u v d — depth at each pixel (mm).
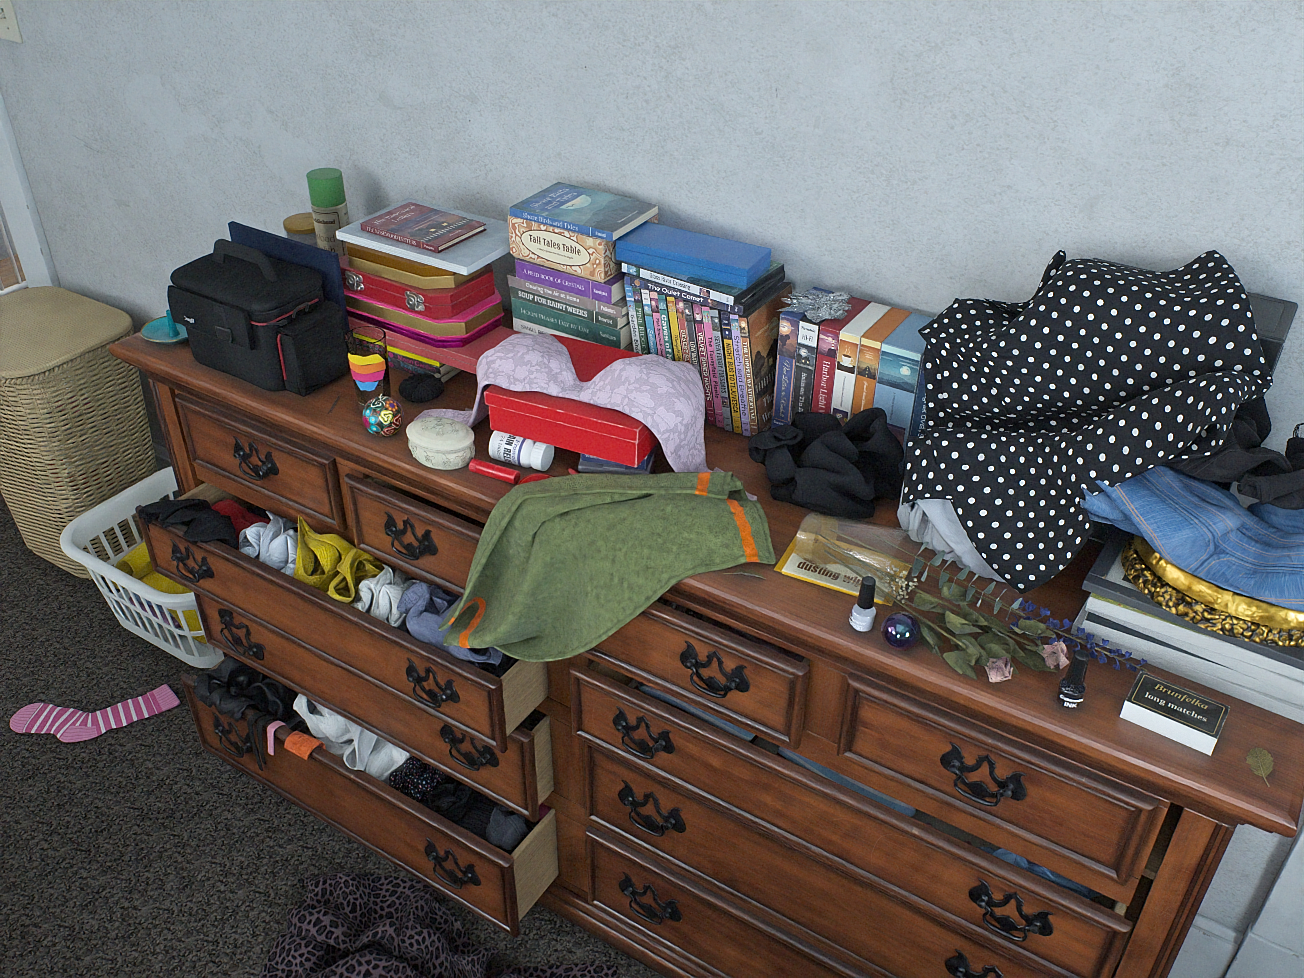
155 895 2044
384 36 1880
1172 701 1204
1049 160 1403
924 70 1432
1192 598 1229
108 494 2678
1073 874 1334
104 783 2251
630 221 1645
